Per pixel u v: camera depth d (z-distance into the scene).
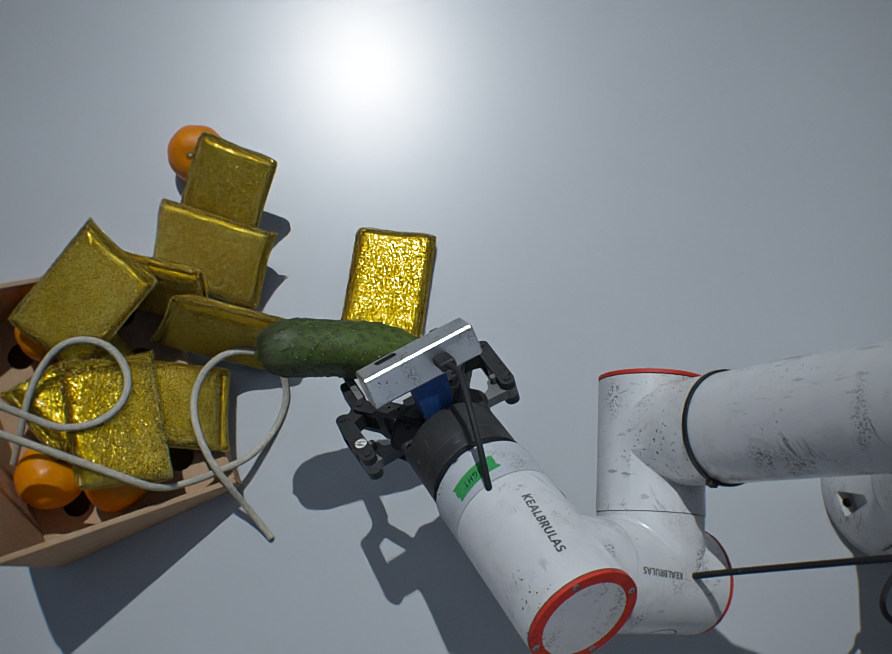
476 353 0.730
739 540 0.945
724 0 1.076
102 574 0.927
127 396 0.855
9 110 1.033
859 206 1.024
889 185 1.030
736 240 1.014
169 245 0.967
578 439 0.964
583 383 0.977
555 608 0.605
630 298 0.998
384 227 1.011
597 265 1.005
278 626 0.919
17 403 0.880
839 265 1.009
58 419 0.875
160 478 0.860
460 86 1.048
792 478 0.620
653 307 0.996
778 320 0.995
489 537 0.653
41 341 0.877
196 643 0.915
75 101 1.036
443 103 1.043
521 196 1.021
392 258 0.983
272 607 0.923
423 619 0.923
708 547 0.716
